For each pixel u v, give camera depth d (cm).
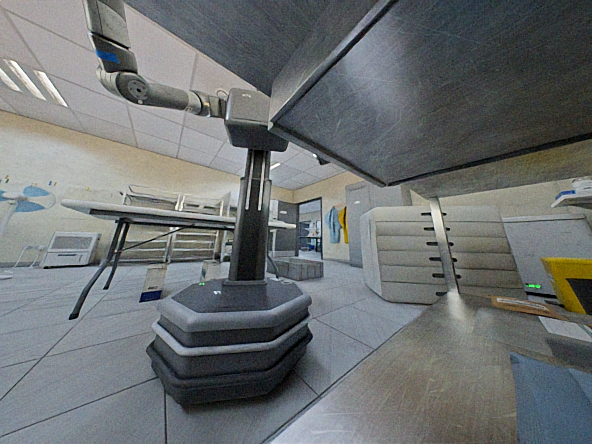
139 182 289.1
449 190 80.7
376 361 31.1
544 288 125.0
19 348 54.5
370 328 72.9
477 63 18.1
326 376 45.9
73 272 177.1
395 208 121.7
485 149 33.9
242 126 66.5
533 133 28.9
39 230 216.2
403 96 22.3
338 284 151.1
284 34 21.8
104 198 258.8
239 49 23.6
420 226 115.8
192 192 338.8
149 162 303.5
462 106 23.7
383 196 252.5
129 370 46.4
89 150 258.5
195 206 315.0
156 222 142.6
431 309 57.2
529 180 66.7
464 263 105.8
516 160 51.7
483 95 21.9
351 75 19.7
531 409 21.4
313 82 21.0
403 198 235.3
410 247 113.1
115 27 36.8
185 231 318.1
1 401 36.9
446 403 23.1
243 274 69.0
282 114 26.3
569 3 13.5
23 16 123.7
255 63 25.4
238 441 30.5
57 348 55.0
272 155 312.9
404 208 120.7
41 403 36.7
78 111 215.1
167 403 37.3
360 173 44.7
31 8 119.3
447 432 19.5
